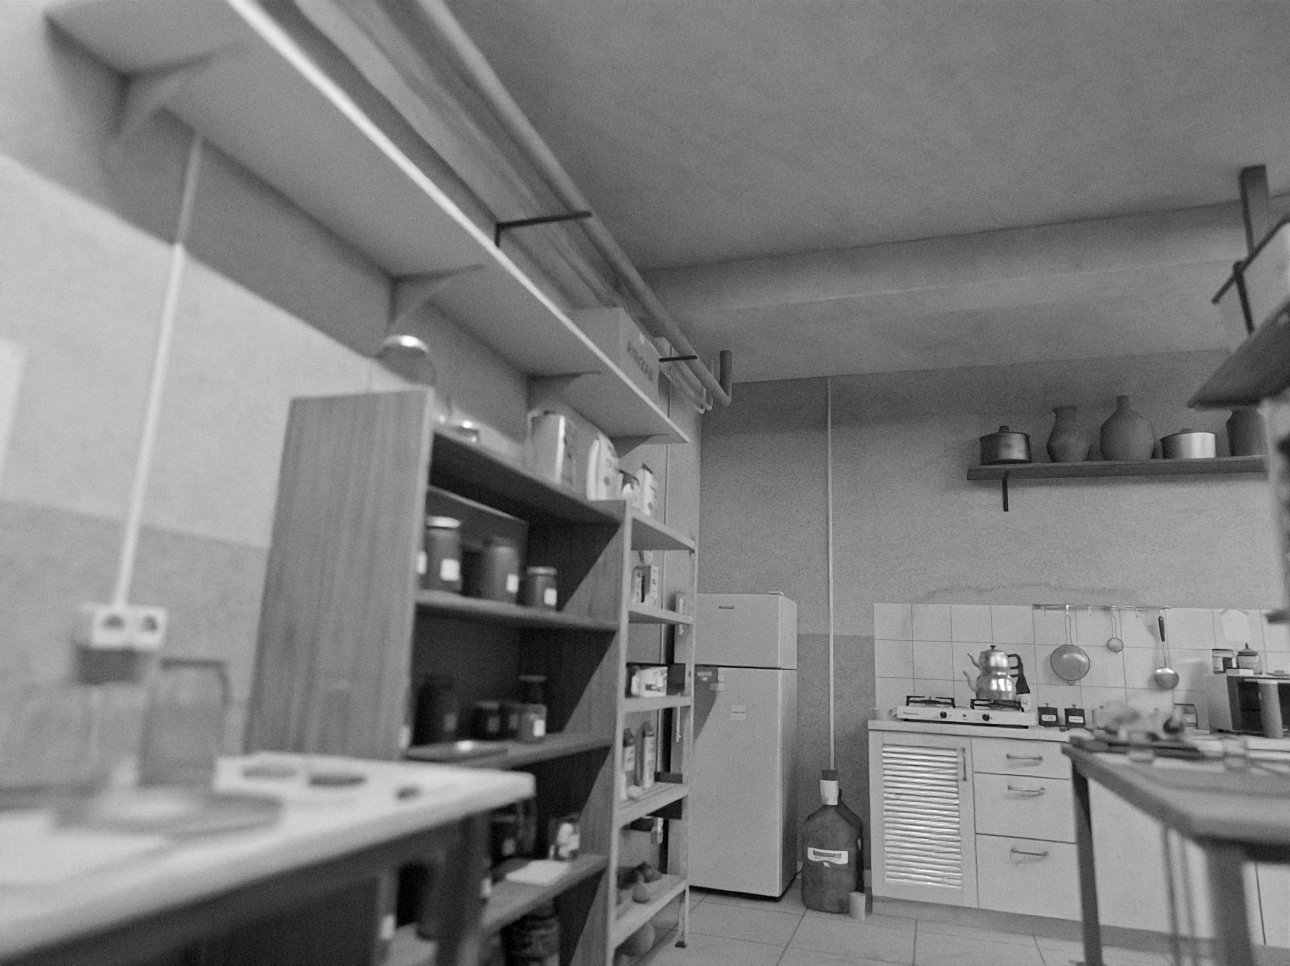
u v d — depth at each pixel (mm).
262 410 1758
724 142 2838
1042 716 4170
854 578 4738
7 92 1289
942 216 3240
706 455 5179
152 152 1527
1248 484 4227
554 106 2691
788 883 4199
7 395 1270
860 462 4867
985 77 2485
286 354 1830
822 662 4696
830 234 3406
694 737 4224
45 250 1335
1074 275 3201
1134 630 4248
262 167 1736
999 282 3280
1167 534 4292
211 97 1523
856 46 2382
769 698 4148
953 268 3343
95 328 1411
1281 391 2592
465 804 1228
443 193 2458
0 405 1260
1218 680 3863
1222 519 4230
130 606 1456
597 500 2836
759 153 2891
